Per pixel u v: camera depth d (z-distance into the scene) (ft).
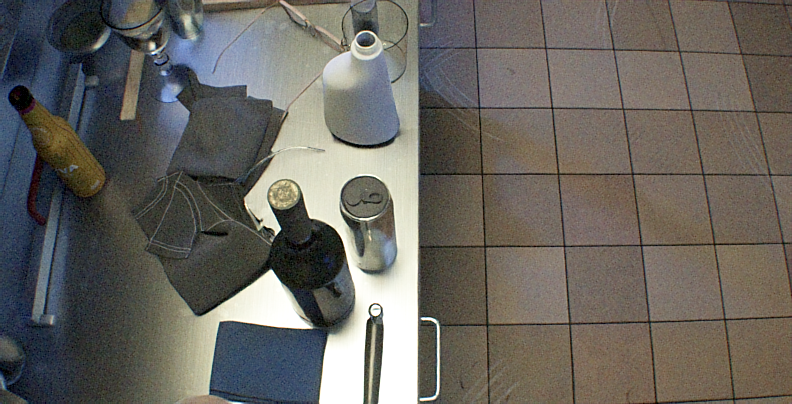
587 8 7.183
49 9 3.773
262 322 3.046
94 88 3.572
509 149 6.575
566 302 5.982
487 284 6.081
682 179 6.377
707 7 7.147
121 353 3.014
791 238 6.093
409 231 3.181
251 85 3.524
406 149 3.342
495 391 5.718
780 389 5.565
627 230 6.209
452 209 6.366
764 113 6.616
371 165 3.317
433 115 6.751
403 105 3.436
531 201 6.361
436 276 6.130
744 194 6.287
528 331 5.900
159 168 3.365
